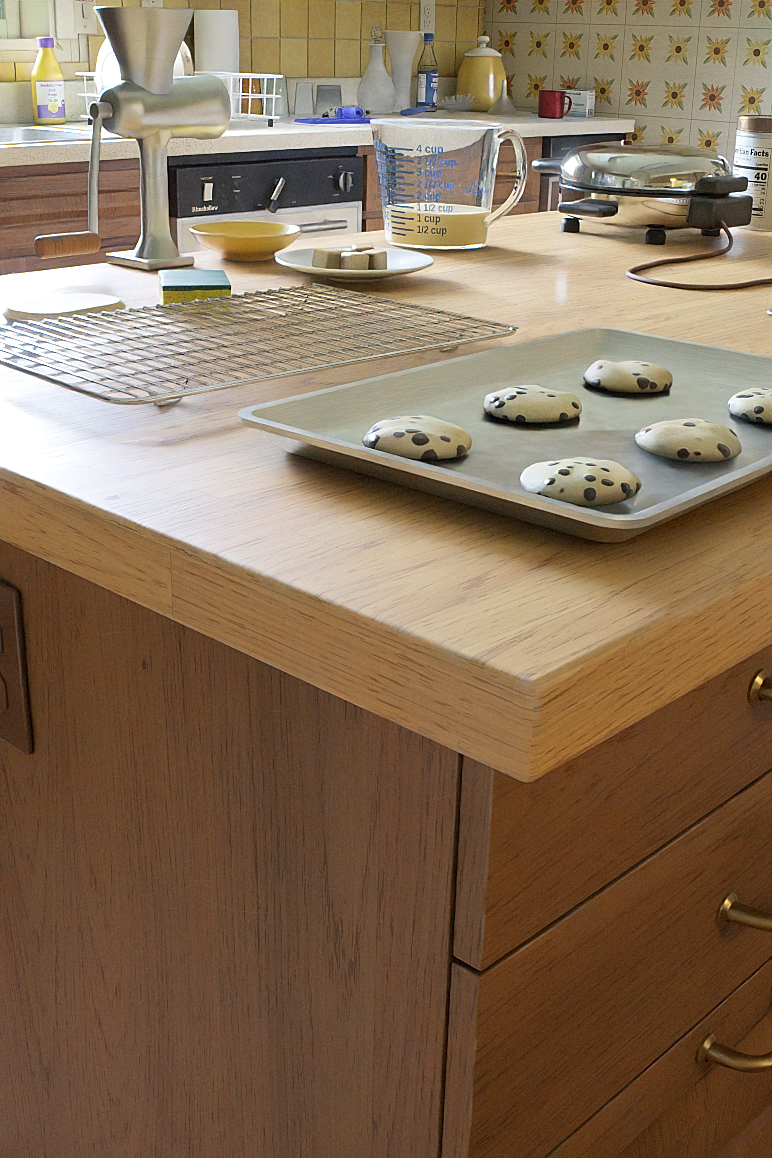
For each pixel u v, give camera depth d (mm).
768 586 619
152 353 918
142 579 659
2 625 842
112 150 2896
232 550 620
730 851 797
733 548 639
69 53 3457
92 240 1289
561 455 769
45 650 824
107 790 815
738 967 858
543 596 578
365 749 638
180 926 797
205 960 787
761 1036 941
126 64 1268
